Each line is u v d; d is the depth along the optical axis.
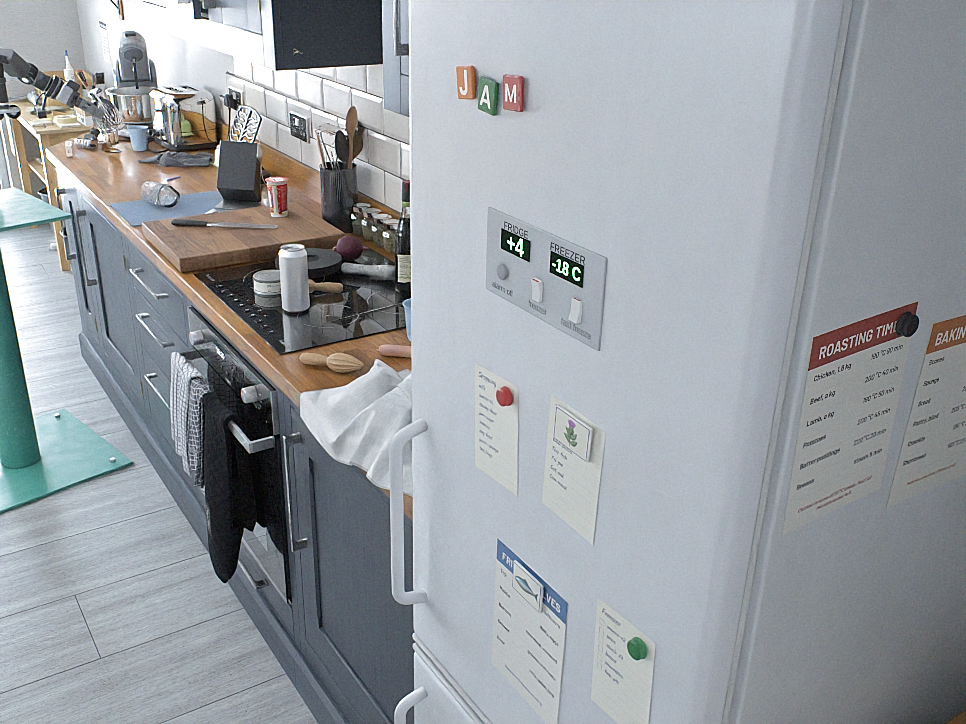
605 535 1.039
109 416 3.737
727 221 0.797
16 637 2.595
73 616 2.677
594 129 0.914
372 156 2.841
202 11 2.967
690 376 0.874
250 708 2.381
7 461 3.340
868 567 1.054
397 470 1.347
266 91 3.440
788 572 0.964
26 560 2.901
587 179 0.938
